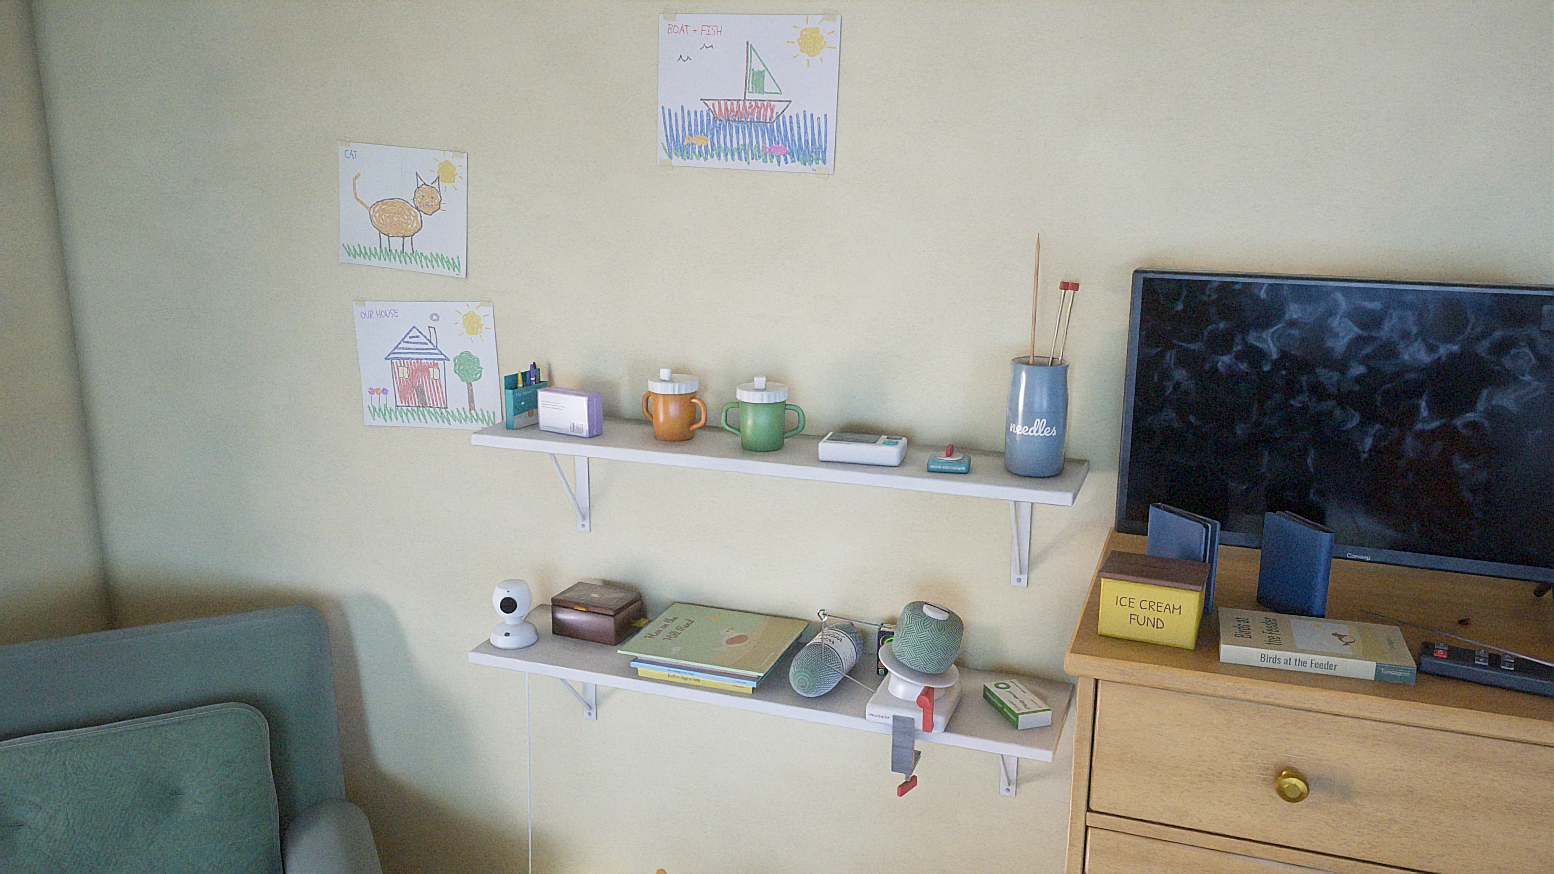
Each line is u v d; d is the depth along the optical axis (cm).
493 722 222.5
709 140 183.6
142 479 239.5
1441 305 134.2
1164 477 149.5
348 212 208.9
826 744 199.6
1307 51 153.9
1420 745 119.7
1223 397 144.9
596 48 186.8
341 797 218.5
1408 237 154.5
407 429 214.8
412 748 230.6
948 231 174.4
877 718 169.2
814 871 205.7
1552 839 117.4
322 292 214.6
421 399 212.1
